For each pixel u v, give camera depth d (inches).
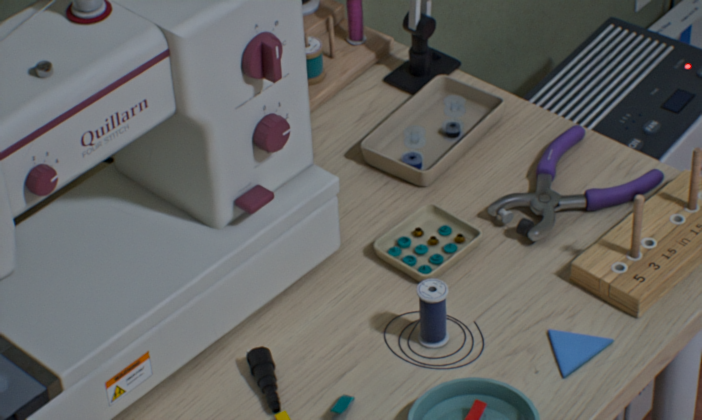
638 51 86.60
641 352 56.05
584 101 83.70
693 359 63.55
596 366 55.68
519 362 55.96
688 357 63.38
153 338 54.08
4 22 51.29
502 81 92.94
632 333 56.70
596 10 97.74
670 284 57.86
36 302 53.96
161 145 55.69
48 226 56.61
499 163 63.41
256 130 54.88
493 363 55.98
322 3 69.42
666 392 64.72
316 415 54.64
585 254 58.33
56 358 52.11
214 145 53.93
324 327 57.53
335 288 58.89
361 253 60.14
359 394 55.23
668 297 57.87
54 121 48.79
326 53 67.97
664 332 56.67
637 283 57.18
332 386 55.54
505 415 54.10
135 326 53.16
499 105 64.54
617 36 87.68
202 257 55.18
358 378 55.75
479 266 59.39
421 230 60.40
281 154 56.57
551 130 64.70
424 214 61.12
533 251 59.83
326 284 59.06
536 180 62.62
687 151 83.13
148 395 55.58
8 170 48.33
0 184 48.05
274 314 58.09
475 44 89.29
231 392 55.53
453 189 62.44
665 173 62.59
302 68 55.44
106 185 58.02
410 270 58.71
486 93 65.20
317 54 65.70
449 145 64.12
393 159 62.48
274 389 55.04
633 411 90.25
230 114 53.75
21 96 48.52
